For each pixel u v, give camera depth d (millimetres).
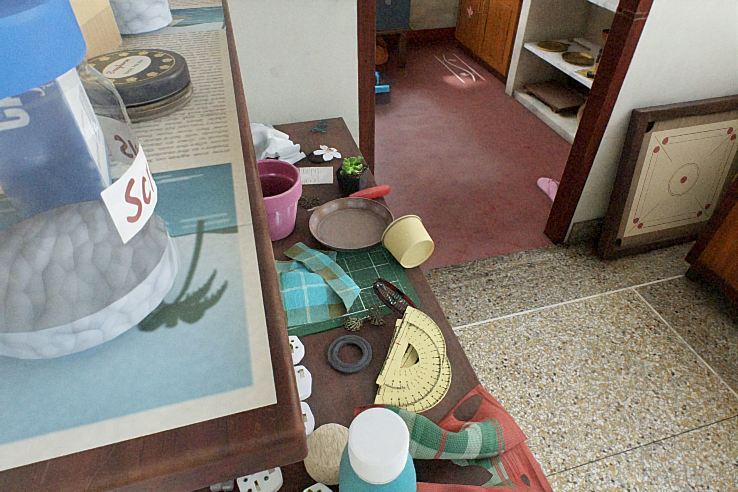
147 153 254
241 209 215
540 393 1552
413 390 686
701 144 1867
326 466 551
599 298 1876
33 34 108
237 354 155
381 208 996
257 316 167
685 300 1869
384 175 2562
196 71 344
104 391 144
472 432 583
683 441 1429
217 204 218
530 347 1693
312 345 752
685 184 1956
